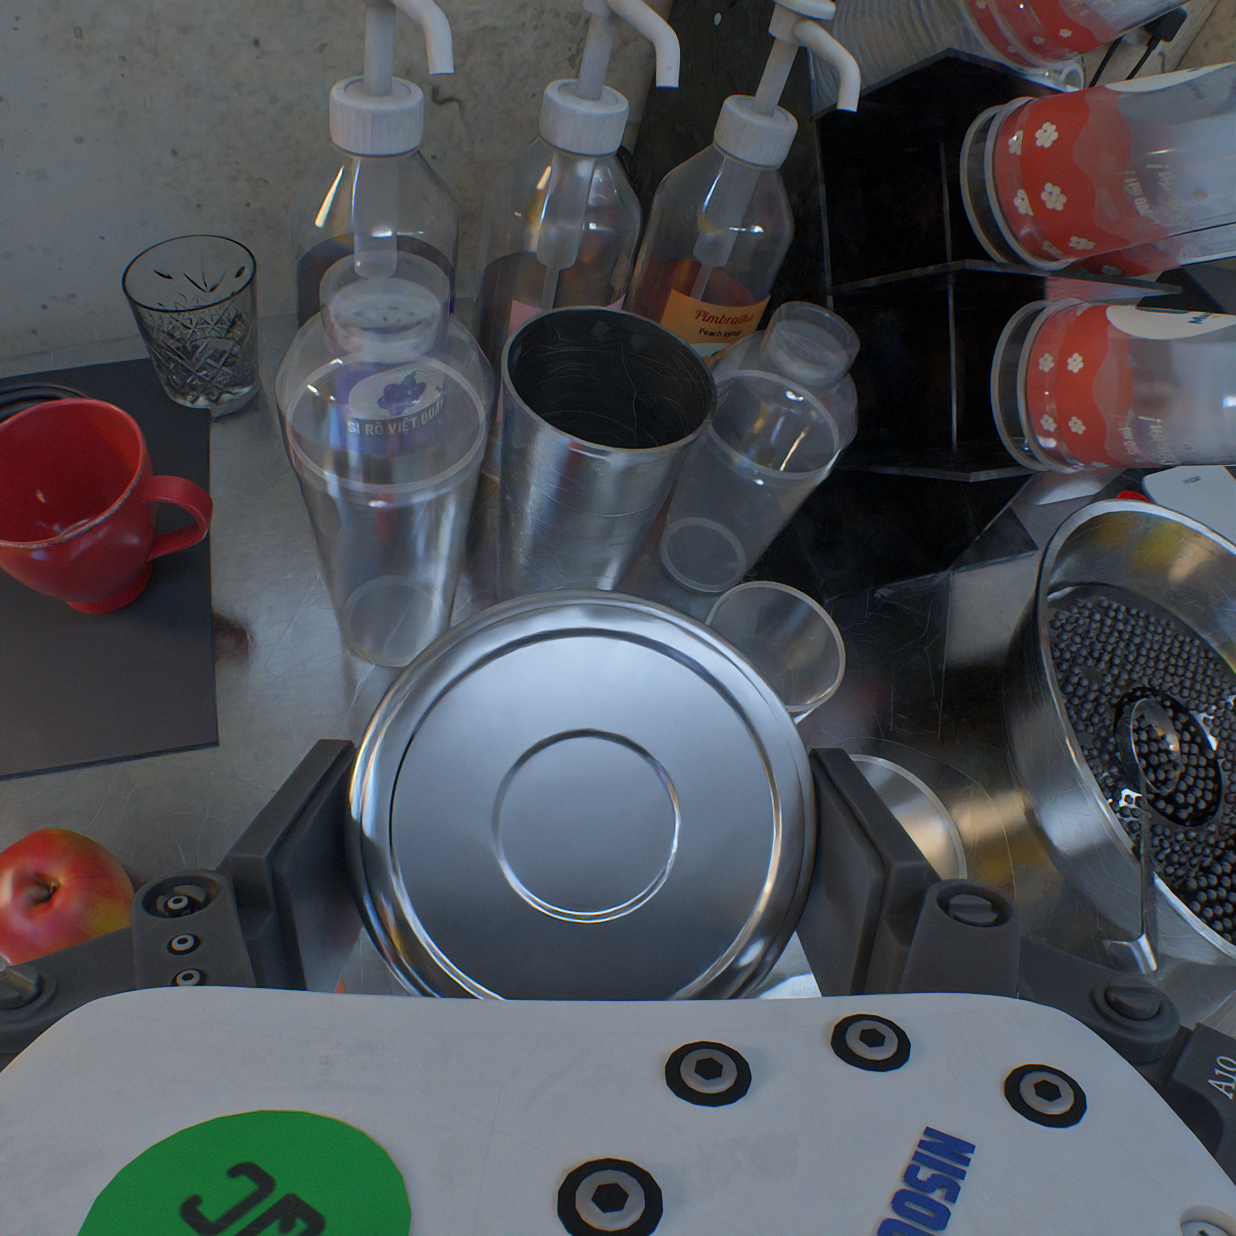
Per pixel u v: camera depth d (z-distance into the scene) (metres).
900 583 0.551
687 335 0.446
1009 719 0.449
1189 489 0.690
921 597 0.551
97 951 0.079
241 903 0.091
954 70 0.343
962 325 0.617
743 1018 0.061
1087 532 0.490
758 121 0.355
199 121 0.492
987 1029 0.059
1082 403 0.334
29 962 0.075
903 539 0.570
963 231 0.592
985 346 0.604
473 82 0.551
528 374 0.369
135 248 0.556
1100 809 0.354
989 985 0.074
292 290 0.656
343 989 0.338
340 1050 0.054
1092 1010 0.076
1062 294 0.469
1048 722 0.399
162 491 0.351
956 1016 0.061
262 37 0.458
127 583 0.382
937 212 0.487
